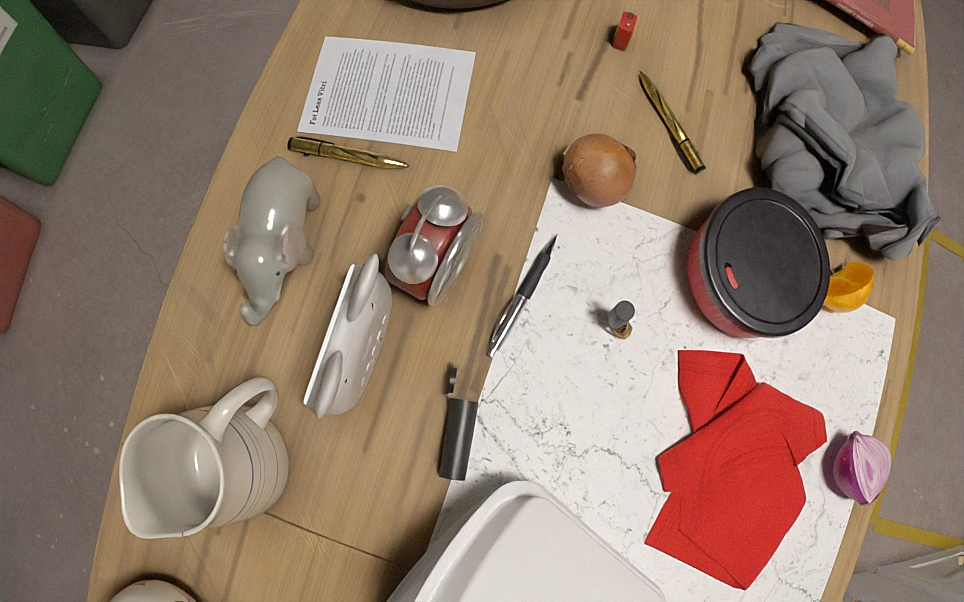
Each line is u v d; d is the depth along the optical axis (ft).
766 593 1.935
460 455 1.926
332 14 2.233
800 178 1.942
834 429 2.017
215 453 1.471
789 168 1.972
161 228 5.153
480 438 2.016
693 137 2.166
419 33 2.219
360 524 1.978
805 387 2.039
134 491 1.500
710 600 1.936
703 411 1.996
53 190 5.214
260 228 1.798
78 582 4.695
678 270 2.094
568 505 1.987
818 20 2.261
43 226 5.163
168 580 1.939
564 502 1.988
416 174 2.139
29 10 3.795
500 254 2.101
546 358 2.052
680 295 2.082
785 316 1.828
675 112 2.180
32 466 4.841
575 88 2.188
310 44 2.214
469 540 1.613
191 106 5.317
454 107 2.173
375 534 1.974
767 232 1.865
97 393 4.947
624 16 2.078
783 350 2.057
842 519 1.969
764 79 2.106
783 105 1.976
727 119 2.179
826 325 2.070
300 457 2.007
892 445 4.893
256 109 2.176
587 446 2.013
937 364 5.002
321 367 1.624
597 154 1.894
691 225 2.119
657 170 2.146
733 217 1.870
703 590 1.941
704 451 1.946
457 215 1.734
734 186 2.142
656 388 2.039
